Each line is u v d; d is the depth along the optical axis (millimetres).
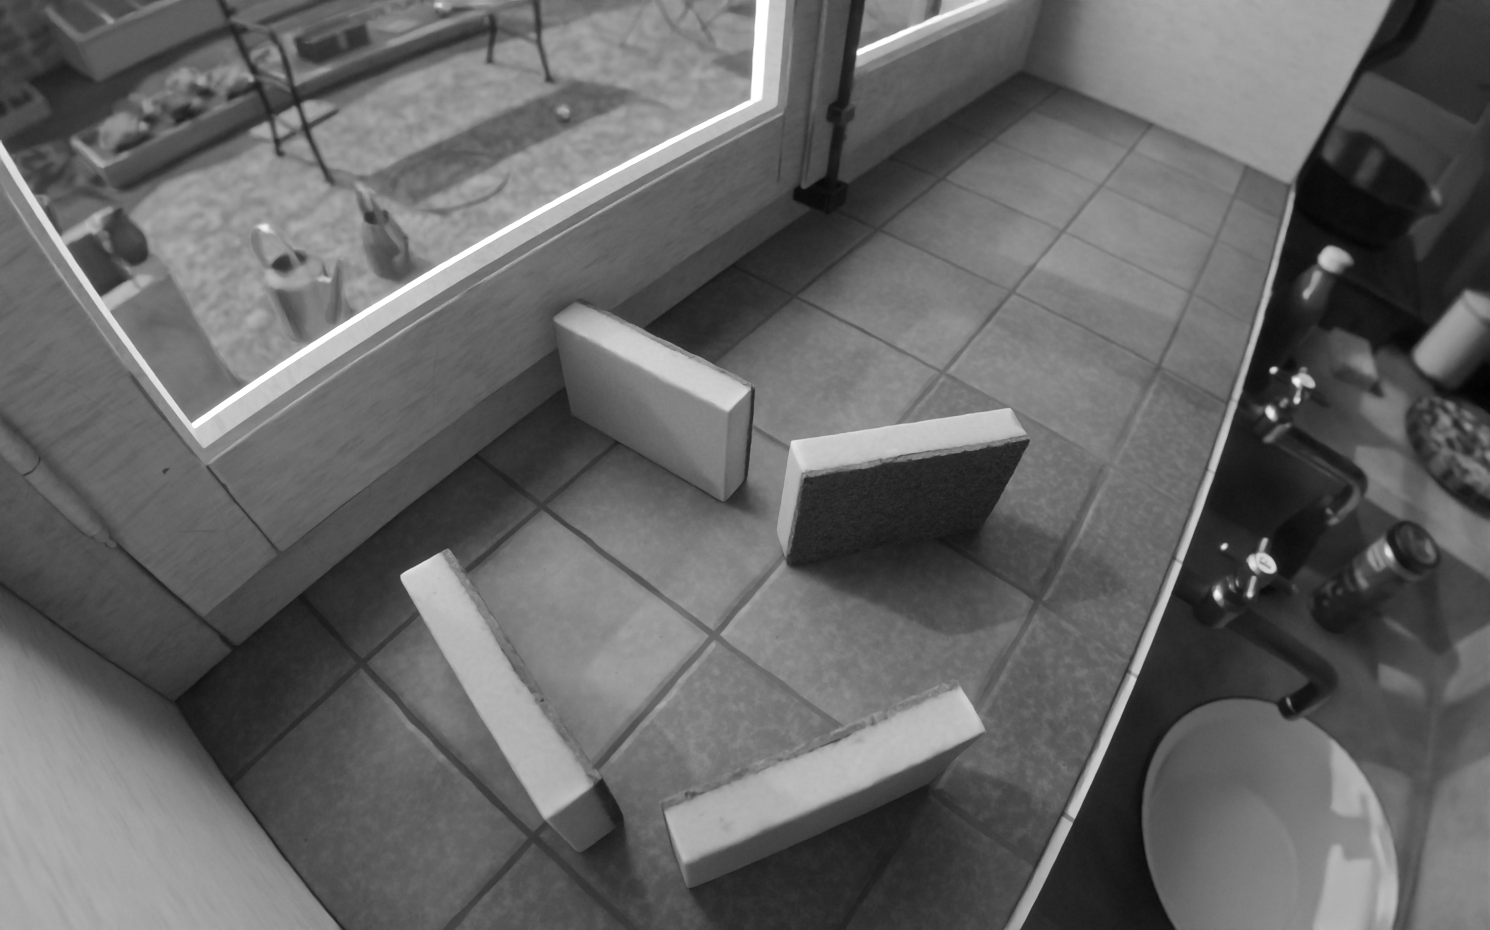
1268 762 702
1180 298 644
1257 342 858
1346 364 912
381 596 415
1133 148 850
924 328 588
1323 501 754
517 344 439
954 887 332
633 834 343
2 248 187
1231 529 952
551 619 412
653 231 488
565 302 455
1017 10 808
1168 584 450
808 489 378
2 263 189
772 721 382
